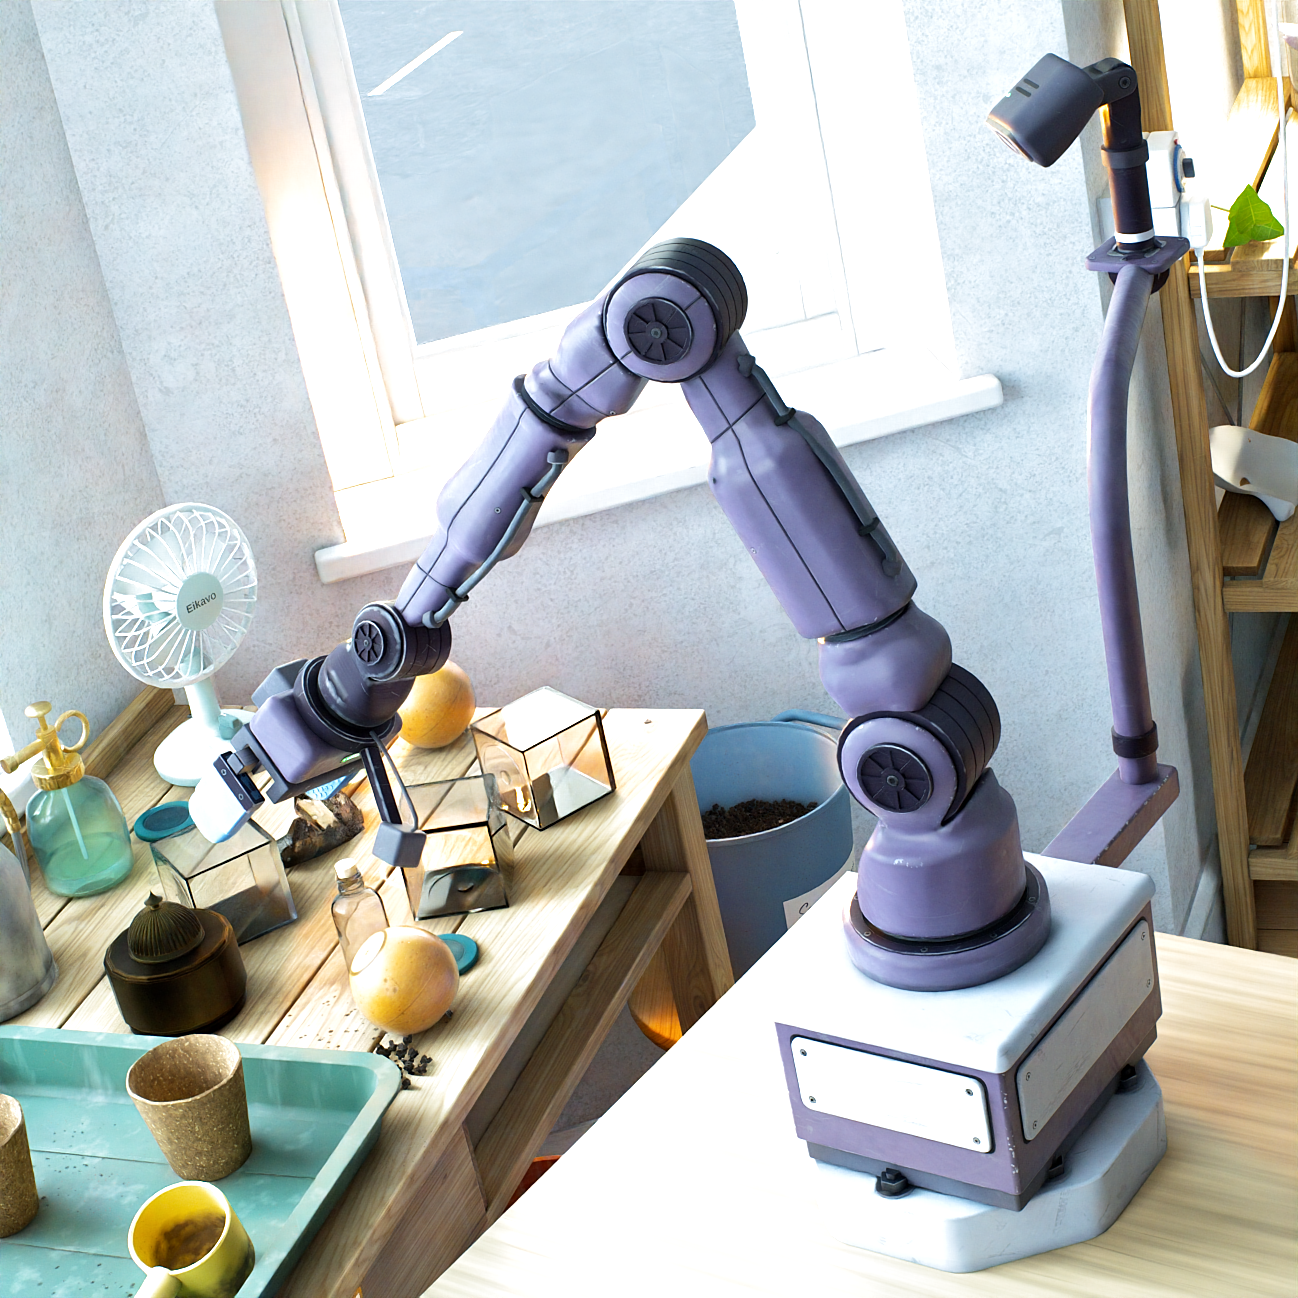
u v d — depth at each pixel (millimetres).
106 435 2542
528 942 2096
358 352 2758
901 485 2812
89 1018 2109
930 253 2757
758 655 2851
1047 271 2754
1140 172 1943
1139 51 2810
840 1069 1686
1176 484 3130
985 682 2927
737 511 1601
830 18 2731
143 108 2482
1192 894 3210
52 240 2457
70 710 2264
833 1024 1670
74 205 2490
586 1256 1782
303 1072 1927
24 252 2417
